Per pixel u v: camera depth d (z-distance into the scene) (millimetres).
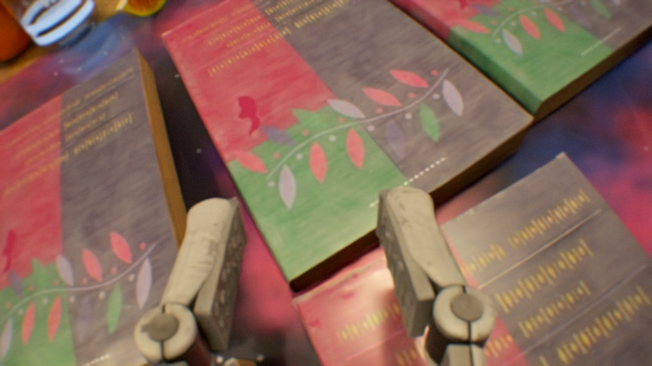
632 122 185
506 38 202
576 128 190
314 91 206
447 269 74
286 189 178
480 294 67
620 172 173
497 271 142
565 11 206
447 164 169
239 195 207
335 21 231
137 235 177
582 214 143
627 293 124
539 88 181
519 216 150
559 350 122
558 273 136
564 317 127
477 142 170
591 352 119
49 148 226
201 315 68
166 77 271
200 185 215
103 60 301
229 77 224
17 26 318
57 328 162
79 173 208
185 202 212
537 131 194
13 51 331
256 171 186
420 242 79
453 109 182
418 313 71
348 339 140
